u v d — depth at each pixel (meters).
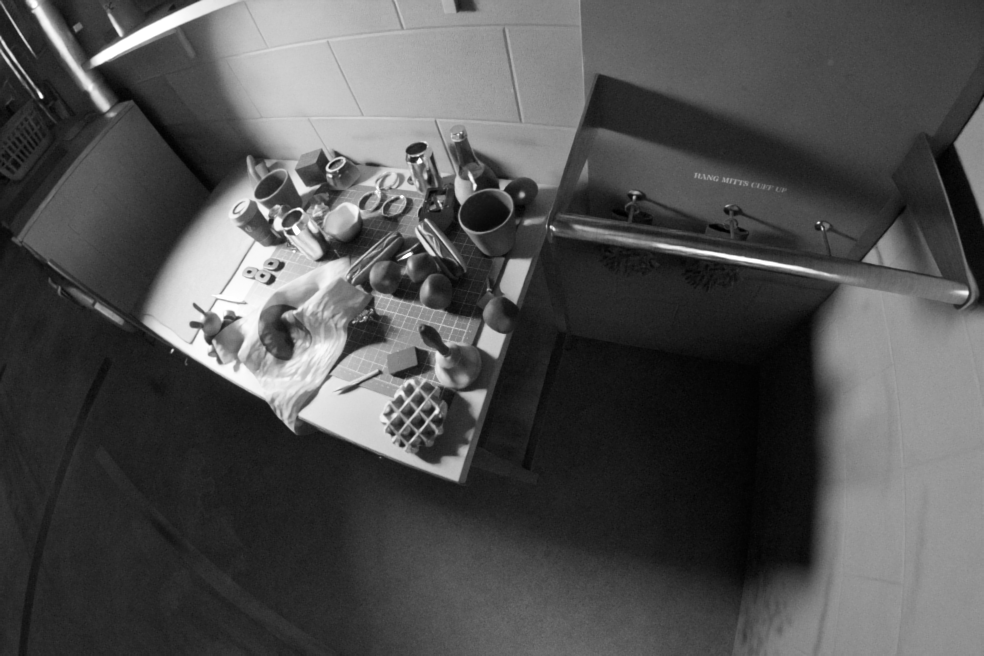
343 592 1.007
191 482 1.170
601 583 1.058
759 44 0.493
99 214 0.758
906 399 0.565
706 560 1.078
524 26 0.573
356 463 1.286
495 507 1.209
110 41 0.464
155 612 0.790
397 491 1.233
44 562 0.685
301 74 0.726
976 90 0.431
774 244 0.833
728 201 0.764
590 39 0.552
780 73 0.519
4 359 1.395
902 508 0.487
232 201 0.915
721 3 0.460
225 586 0.943
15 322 1.632
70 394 1.327
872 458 0.619
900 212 0.679
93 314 1.686
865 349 0.742
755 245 0.436
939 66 0.417
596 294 1.247
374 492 1.227
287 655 0.834
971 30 0.356
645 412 1.385
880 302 0.715
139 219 0.915
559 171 0.832
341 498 1.206
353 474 1.261
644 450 1.307
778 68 0.514
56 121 1.155
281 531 1.110
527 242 0.773
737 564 1.059
